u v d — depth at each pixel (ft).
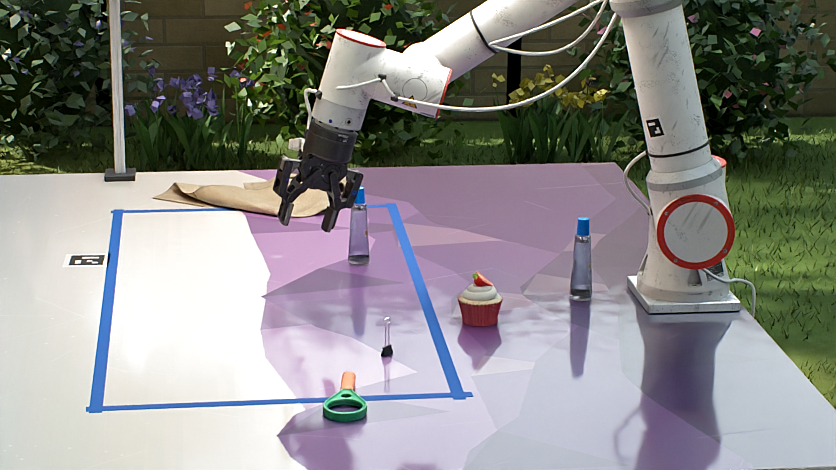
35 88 24.080
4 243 10.965
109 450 8.064
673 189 9.303
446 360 9.159
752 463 7.994
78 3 24.695
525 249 10.946
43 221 11.411
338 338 9.450
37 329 9.537
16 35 23.936
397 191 12.148
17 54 23.381
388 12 23.644
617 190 12.222
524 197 12.037
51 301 9.963
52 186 12.188
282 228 11.314
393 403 8.614
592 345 9.385
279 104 26.921
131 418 8.412
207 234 11.179
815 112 27.745
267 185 12.114
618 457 8.042
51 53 24.099
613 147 24.758
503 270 10.556
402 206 11.807
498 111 24.352
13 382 8.824
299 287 10.229
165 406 8.550
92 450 8.062
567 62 27.170
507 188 12.245
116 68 12.197
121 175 12.315
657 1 9.049
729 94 24.149
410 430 8.308
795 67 25.201
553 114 25.214
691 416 8.496
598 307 9.952
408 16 24.551
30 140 25.524
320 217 11.551
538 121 24.347
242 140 24.465
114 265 10.576
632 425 8.387
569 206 11.843
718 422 8.430
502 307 9.937
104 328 9.559
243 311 9.836
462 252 10.878
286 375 8.945
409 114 24.966
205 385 8.809
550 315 9.820
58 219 11.455
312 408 8.546
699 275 9.865
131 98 26.688
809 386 8.870
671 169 9.315
